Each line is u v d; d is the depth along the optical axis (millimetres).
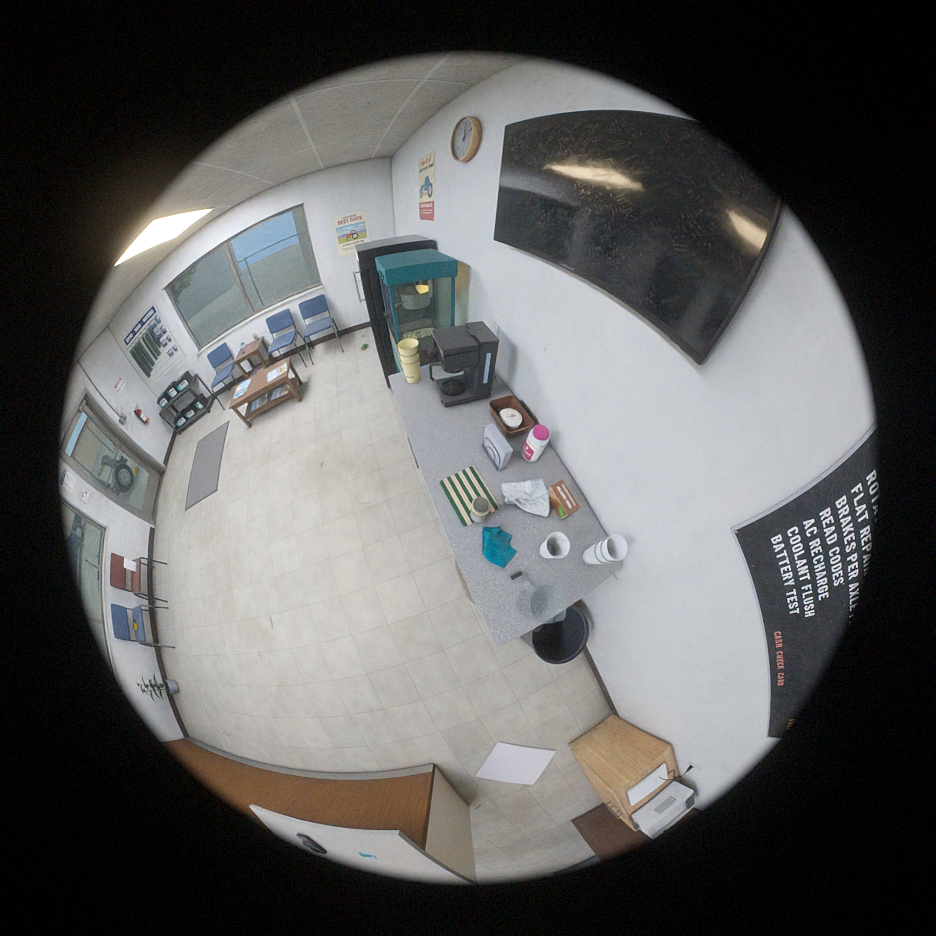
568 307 638
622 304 457
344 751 756
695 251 173
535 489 930
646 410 532
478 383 1055
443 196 876
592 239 357
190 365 1741
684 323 282
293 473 1883
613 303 481
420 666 1235
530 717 1043
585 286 534
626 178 168
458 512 870
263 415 2235
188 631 862
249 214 849
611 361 584
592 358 648
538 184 351
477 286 1087
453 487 919
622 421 631
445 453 999
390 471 1955
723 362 275
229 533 1506
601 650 1063
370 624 1351
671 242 204
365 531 1688
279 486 1806
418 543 1675
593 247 370
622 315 476
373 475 1928
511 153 312
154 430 1469
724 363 274
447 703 1102
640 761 384
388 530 1707
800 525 138
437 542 1688
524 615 698
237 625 1112
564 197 328
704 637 396
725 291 167
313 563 1517
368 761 743
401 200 1463
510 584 751
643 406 538
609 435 703
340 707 979
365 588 1477
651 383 486
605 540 671
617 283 376
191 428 2114
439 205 970
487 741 939
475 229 834
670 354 398
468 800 585
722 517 364
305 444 2049
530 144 244
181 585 1080
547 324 768
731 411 294
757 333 169
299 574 1457
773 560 203
